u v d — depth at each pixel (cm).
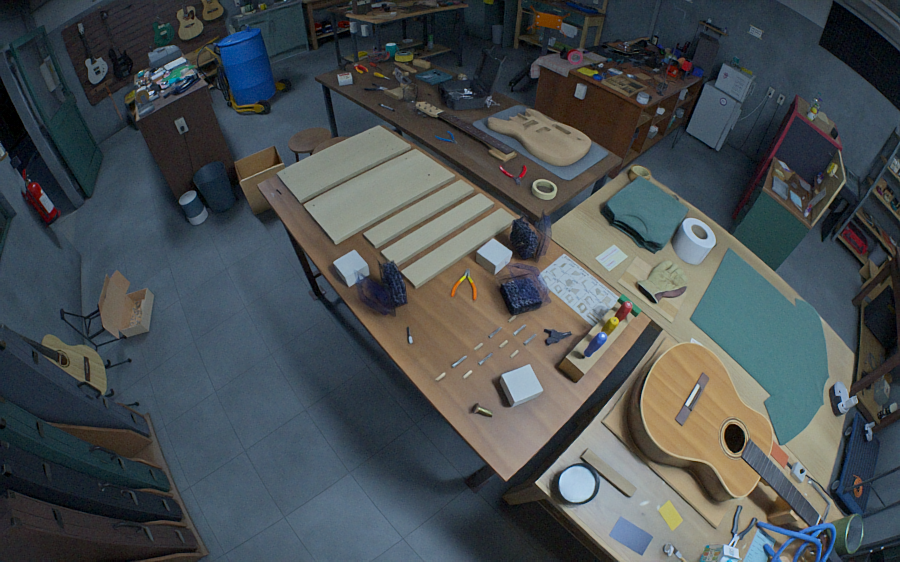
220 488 143.7
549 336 104.8
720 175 305.2
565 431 166.4
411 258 122.4
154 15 316.3
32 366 81.6
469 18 491.4
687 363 86.6
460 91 198.9
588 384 95.4
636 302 111.7
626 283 115.8
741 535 61.9
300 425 167.6
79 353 142.9
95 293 212.5
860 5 111.6
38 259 159.4
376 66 223.0
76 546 56.6
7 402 58.3
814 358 93.1
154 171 306.9
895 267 144.6
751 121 310.6
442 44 487.8
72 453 81.2
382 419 171.3
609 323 85.9
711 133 324.0
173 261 231.7
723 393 80.2
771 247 187.7
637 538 68.3
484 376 97.6
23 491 49.1
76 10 224.4
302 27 454.5
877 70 135.7
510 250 124.7
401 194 139.2
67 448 79.9
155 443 151.1
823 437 74.3
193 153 236.4
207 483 144.2
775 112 271.2
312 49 496.1
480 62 187.5
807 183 187.6
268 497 144.0
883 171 167.4
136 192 287.1
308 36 494.7
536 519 140.9
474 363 99.9
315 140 221.4
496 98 194.8
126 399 165.9
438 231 127.4
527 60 421.6
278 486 147.9
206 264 229.8
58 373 98.3
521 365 99.4
